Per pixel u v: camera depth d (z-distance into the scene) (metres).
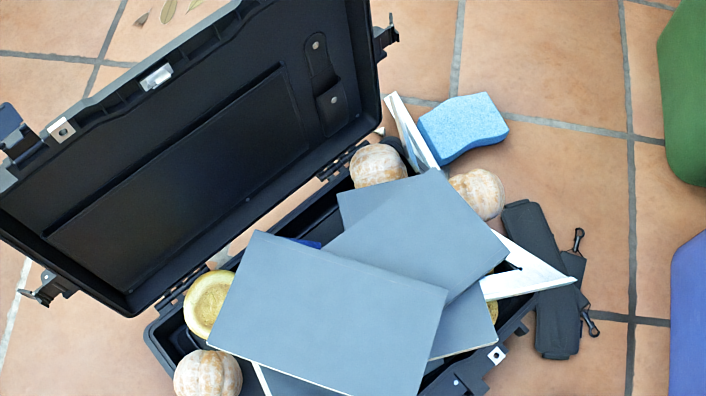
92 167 0.425
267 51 0.473
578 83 0.744
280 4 0.445
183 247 0.585
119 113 0.382
